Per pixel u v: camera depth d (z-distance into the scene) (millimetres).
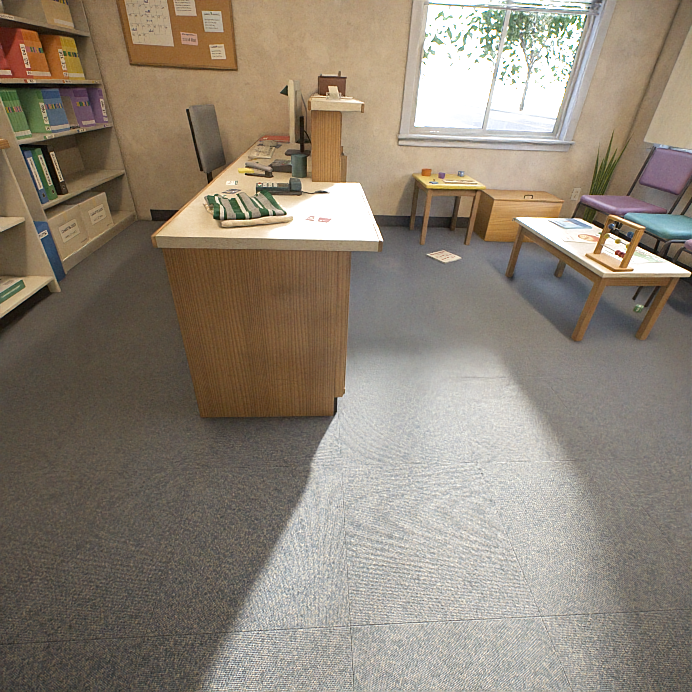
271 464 1392
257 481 1330
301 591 1048
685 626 1017
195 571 1080
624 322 2384
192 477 1333
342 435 1521
